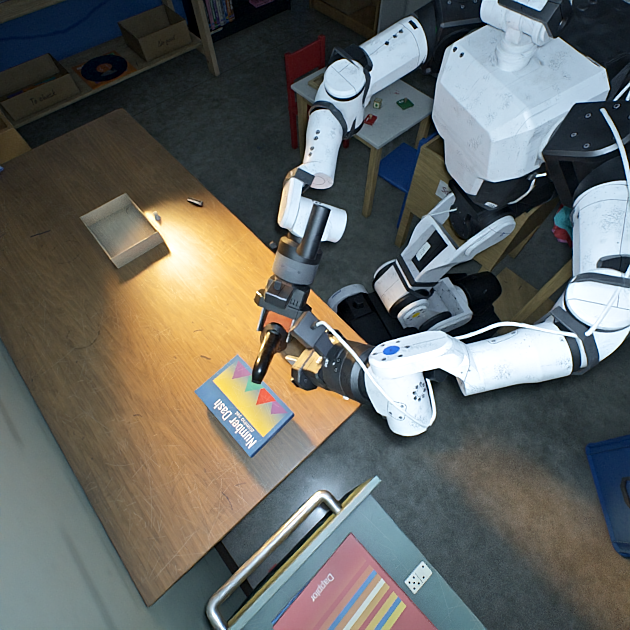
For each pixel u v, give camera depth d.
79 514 0.732
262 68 2.818
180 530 0.765
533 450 1.552
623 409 1.629
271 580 0.647
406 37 0.716
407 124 1.747
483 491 1.482
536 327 0.456
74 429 0.859
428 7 0.721
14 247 1.102
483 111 0.643
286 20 3.135
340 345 0.585
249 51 2.924
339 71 0.693
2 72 2.269
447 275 1.752
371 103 1.820
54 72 2.440
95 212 1.116
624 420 1.607
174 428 0.859
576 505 1.458
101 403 0.887
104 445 0.843
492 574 1.357
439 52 0.757
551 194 0.961
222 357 0.939
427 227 1.064
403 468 1.523
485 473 1.513
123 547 0.752
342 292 1.682
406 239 2.064
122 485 0.805
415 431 0.506
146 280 1.046
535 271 1.962
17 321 0.989
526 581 1.346
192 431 0.856
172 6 2.690
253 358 0.938
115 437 0.851
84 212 1.163
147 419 0.869
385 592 0.633
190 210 1.165
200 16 2.437
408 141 2.434
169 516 0.777
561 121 0.600
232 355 0.942
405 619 0.616
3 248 1.100
